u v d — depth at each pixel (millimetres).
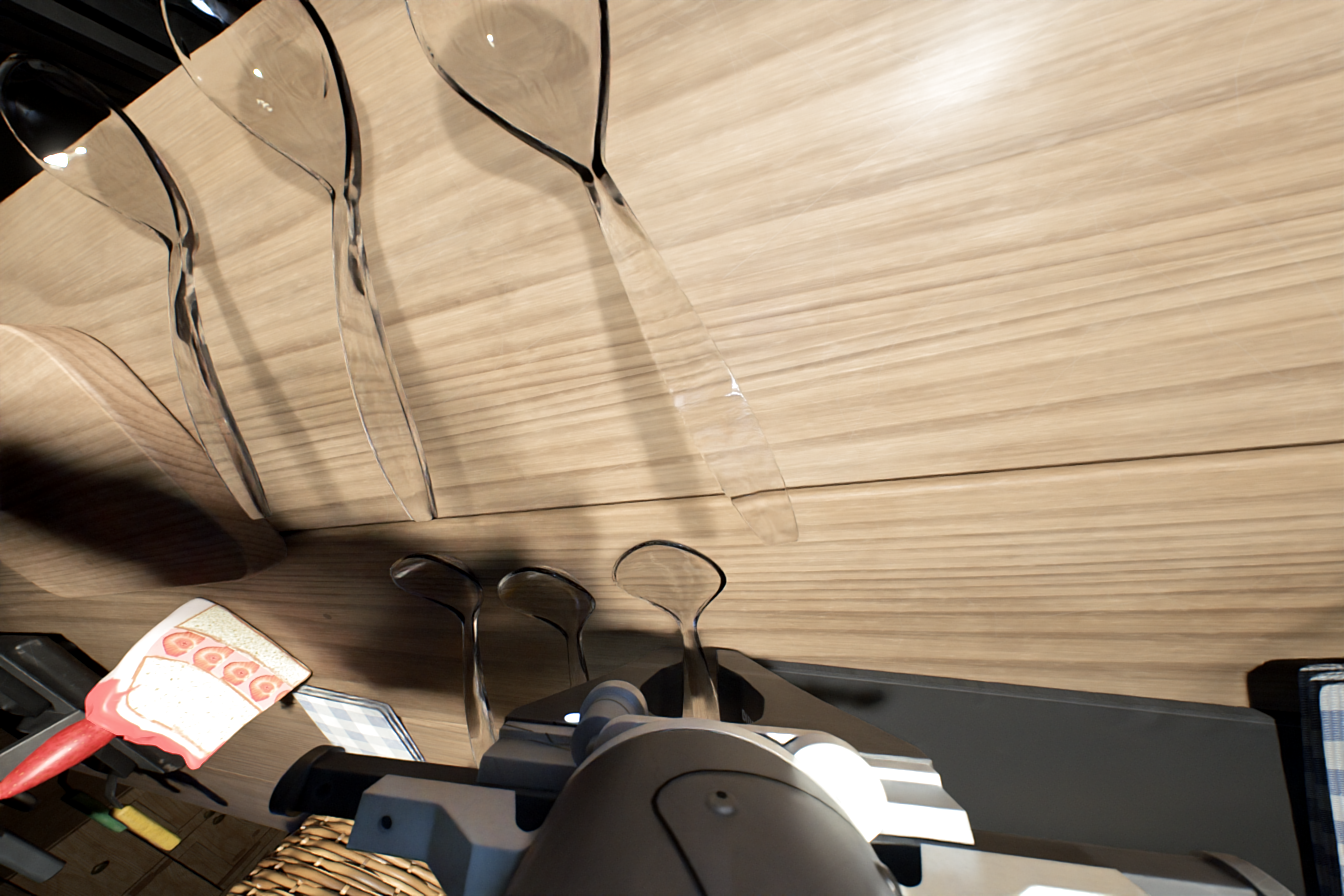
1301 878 138
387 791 71
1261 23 63
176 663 217
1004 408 96
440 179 103
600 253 102
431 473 152
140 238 134
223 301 138
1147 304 81
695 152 87
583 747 72
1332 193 69
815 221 88
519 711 93
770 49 77
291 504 183
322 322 132
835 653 146
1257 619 105
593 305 108
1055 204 78
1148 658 117
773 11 75
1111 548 105
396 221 111
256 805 487
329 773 78
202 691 218
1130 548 104
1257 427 86
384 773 77
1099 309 83
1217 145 70
